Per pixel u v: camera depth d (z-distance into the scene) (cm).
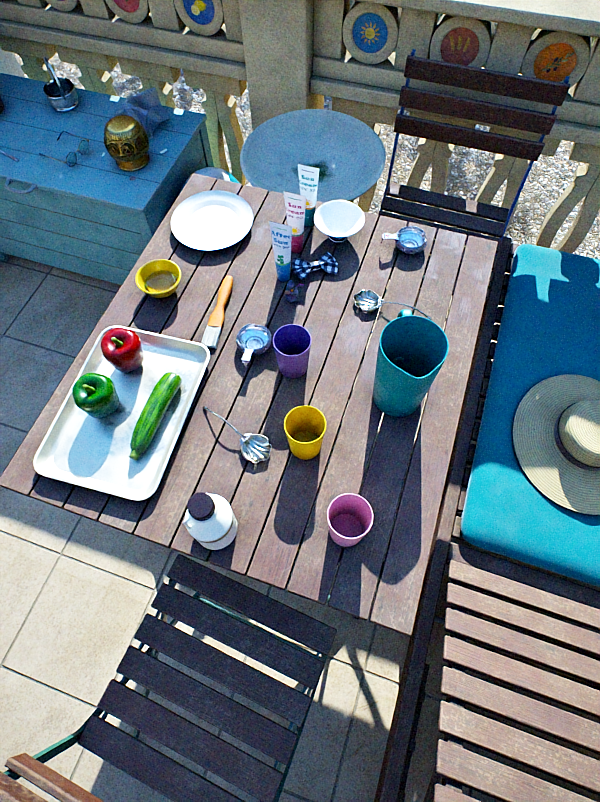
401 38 144.5
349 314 113.9
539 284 164.5
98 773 136.6
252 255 122.7
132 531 92.9
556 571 125.8
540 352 152.5
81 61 186.8
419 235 122.9
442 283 117.4
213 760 98.6
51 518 168.8
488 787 88.4
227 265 121.4
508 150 148.2
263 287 118.0
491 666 107.0
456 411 102.2
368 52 151.2
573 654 112.1
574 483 131.7
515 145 146.3
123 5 163.6
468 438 145.5
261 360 108.9
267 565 89.4
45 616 154.9
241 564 89.6
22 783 135.9
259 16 145.9
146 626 109.9
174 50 169.2
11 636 152.6
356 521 92.3
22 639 152.1
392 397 94.5
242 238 125.3
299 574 88.6
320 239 124.5
